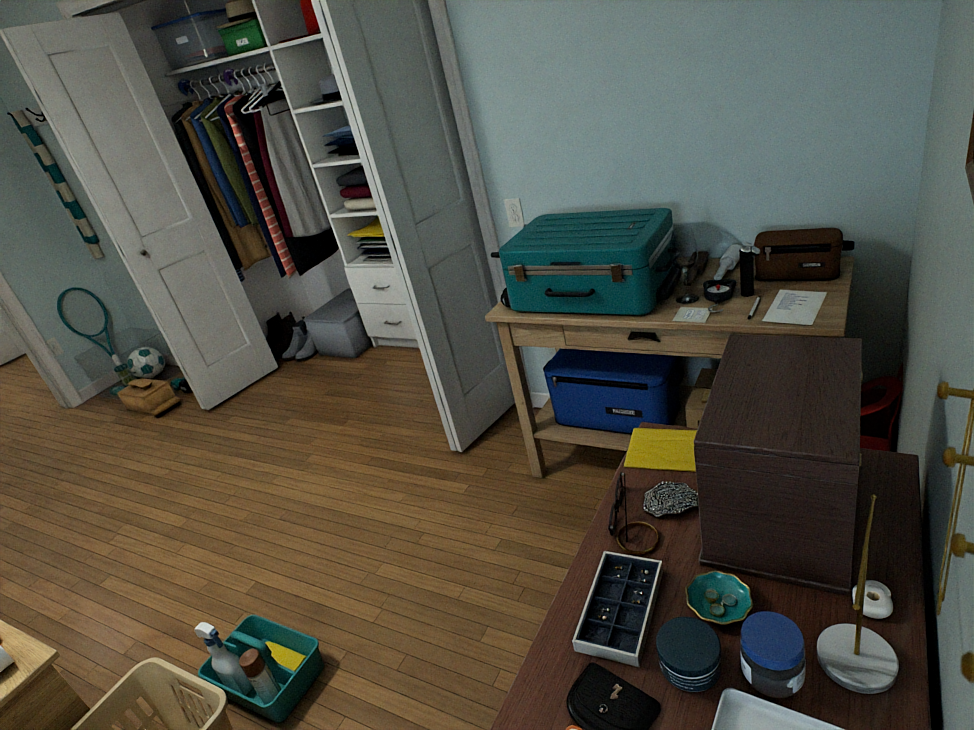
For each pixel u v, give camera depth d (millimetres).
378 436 3072
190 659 2140
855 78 1781
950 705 700
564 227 2144
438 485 2651
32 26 2789
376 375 3628
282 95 3532
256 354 3840
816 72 1815
